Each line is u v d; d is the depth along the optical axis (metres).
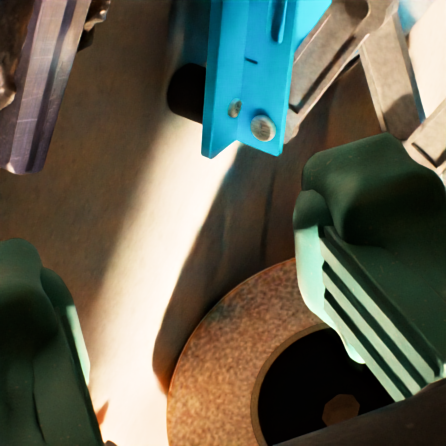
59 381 0.114
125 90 0.344
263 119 0.365
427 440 0.052
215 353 0.464
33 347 0.118
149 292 0.419
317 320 0.465
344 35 0.339
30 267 0.124
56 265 0.349
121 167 0.362
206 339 0.469
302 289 0.143
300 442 0.053
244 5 0.344
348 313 0.132
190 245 0.435
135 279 0.404
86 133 0.334
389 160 0.132
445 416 0.053
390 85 0.344
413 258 0.124
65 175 0.333
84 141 0.335
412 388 0.118
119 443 0.450
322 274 0.137
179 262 0.432
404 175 0.129
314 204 0.135
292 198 0.518
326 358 0.487
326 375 0.503
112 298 0.393
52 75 0.239
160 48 0.353
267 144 0.373
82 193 0.346
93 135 0.338
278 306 0.472
